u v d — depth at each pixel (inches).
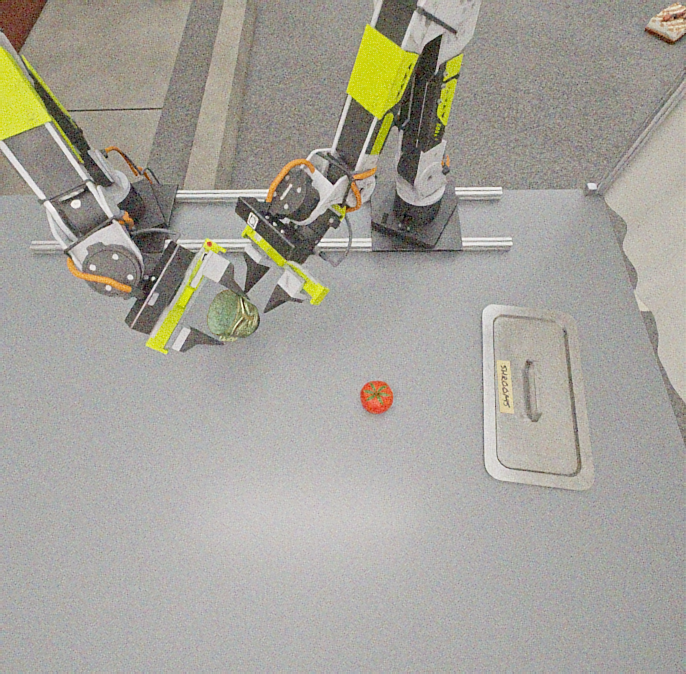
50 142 17.66
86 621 21.77
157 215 31.25
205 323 29.08
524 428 25.38
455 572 22.31
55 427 26.20
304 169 21.50
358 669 20.65
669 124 26.23
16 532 23.67
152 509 24.01
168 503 24.13
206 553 22.98
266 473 24.71
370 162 20.93
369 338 28.28
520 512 23.48
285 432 25.71
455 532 23.13
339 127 20.63
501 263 30.60
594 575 22.10
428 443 25.22
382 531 23.24
